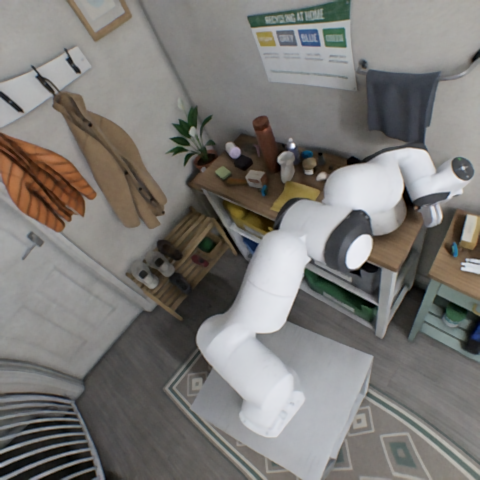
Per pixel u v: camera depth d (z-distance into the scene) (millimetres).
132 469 1571
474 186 929
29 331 1617
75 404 1893
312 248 551
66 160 1257
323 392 835
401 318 1585
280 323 564
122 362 2039
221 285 2134
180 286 2046
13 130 1173
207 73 1453
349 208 543
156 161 1778
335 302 1687
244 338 618
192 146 1922
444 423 1243
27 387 1677
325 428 772
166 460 1541
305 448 757
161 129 1717
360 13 770
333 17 814
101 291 1919
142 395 1841
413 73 793
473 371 1309
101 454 1682
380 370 1472
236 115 1585
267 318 545
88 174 1510
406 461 1211
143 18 1356
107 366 2060
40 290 1597
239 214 1803
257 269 538
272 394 537
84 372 2043
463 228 961
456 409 1256
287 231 557
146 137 1669
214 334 619
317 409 812
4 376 1546
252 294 545
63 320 1776
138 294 2058
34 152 1150
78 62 1224
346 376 839
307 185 1273
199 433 1589
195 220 2030
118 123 1516
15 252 1411
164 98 1647
